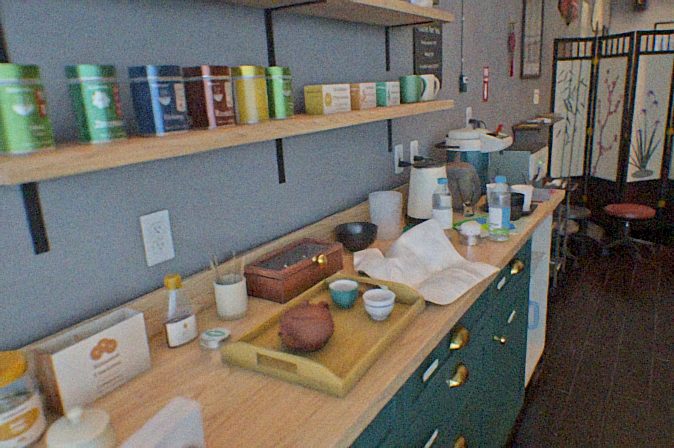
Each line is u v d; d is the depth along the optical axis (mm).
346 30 1640
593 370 2414
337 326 1057
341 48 1626
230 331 1077
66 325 946
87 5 919
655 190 4239
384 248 1566
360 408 795
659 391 2229
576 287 3363
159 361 970
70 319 952
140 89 897
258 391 855
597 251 4019
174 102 919
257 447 721
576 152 4470
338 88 1392
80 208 946
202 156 1183
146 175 1060
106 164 749
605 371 2400
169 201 1116
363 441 873
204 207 1204
